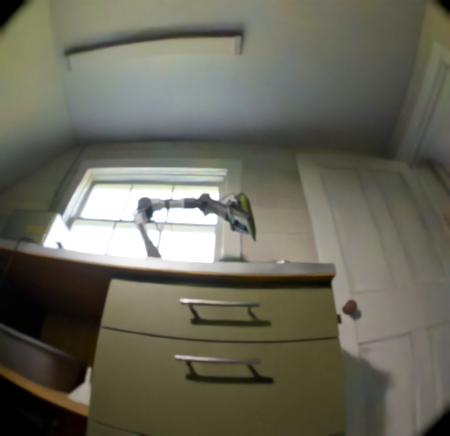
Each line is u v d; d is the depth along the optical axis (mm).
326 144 1991
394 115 1720
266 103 1763
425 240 1195
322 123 1853
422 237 1210
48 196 1584
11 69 1146
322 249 1184
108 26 1284
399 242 1193
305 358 505
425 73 1255
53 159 1875
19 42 1062
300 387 460
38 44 1199
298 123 1870
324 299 603
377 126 1818
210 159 1817
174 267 619
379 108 1698
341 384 456
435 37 1018
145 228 991
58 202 1548
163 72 1587
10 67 1129
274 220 1506
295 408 427
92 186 1780
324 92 1663
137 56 1433
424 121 1392
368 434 604
